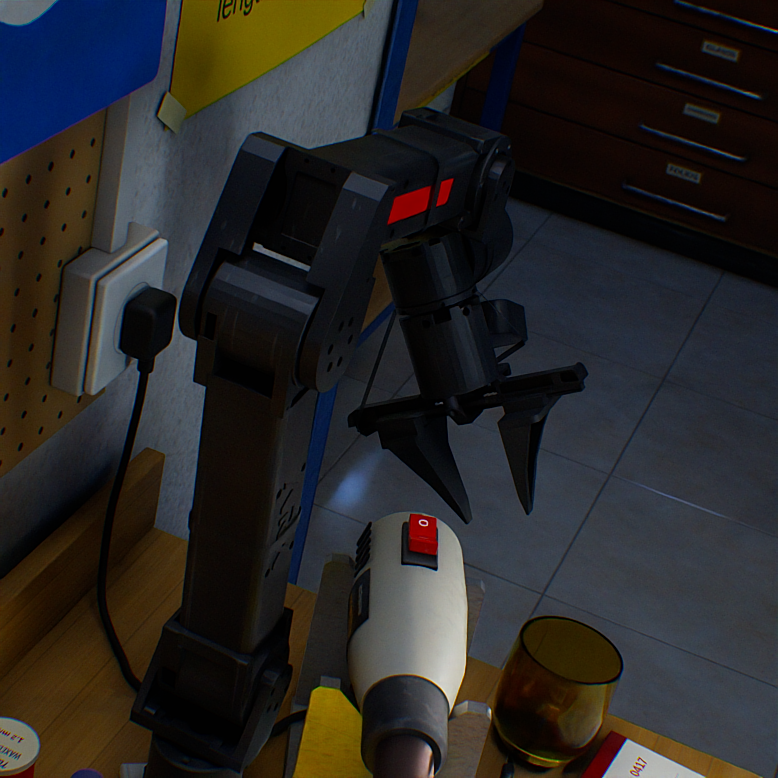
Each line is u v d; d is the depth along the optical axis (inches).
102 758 46.00
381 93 65.35
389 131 42.26
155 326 44.62
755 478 135.14
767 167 160.98
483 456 130.01
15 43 32.63
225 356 37.37
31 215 40.94
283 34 54.11
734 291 164.44
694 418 141.52
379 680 41.05
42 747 45.91
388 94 65.95
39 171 40.55
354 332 37.53
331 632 47.83
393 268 45.85
